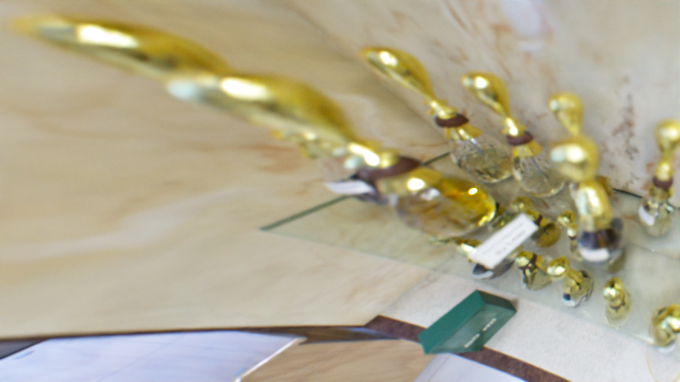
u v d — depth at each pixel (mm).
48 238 271
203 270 324
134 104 274
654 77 225
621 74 235
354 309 448
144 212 291
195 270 321
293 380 526
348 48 344
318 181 363
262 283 359
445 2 241
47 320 283
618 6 189
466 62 294
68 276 281
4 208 258
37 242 269
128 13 265
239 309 354
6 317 273
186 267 317
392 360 672
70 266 280
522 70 274
